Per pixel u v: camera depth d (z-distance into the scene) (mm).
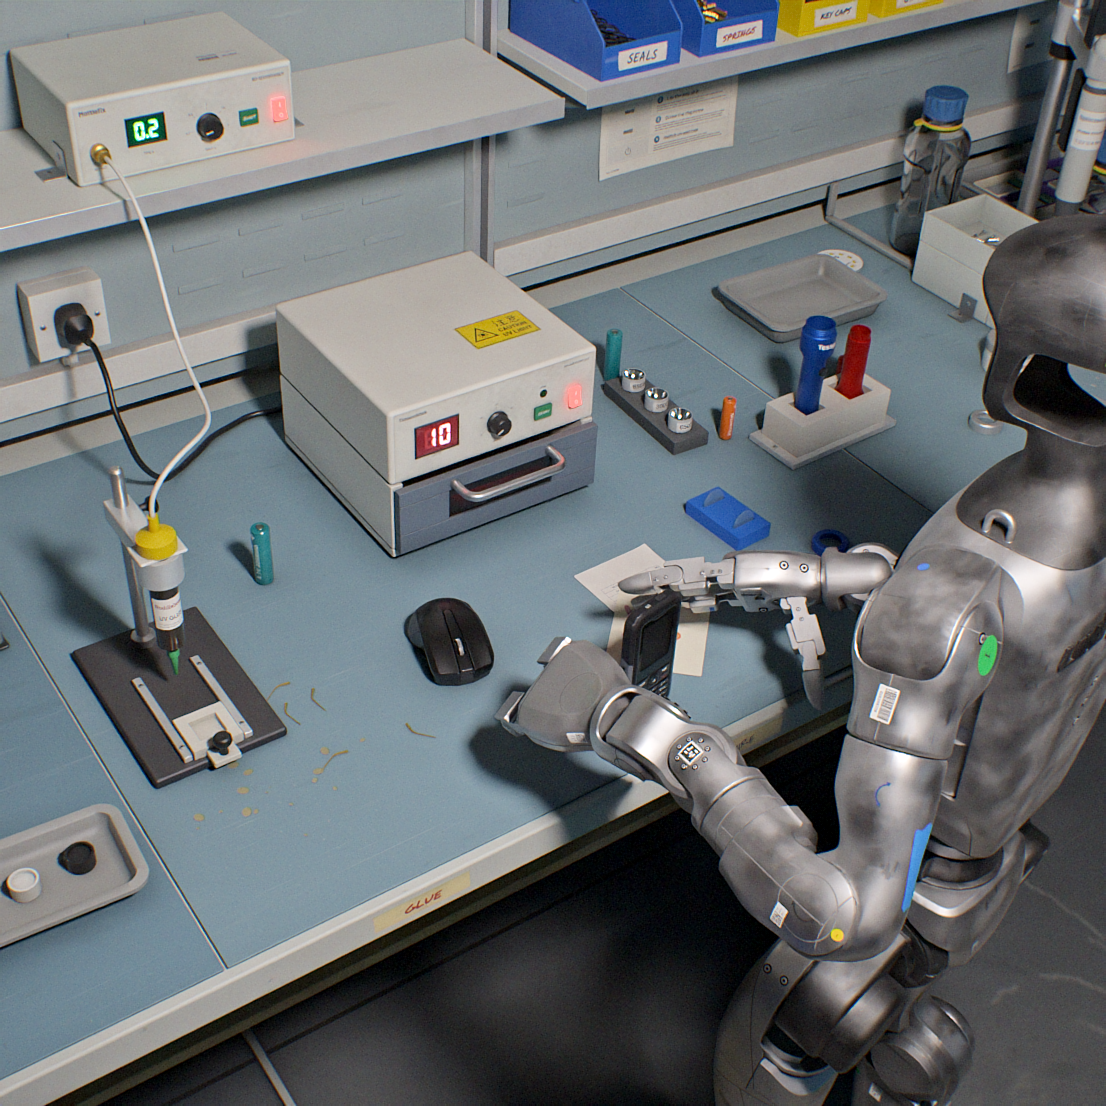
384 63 1594
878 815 957
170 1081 1921
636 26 1658
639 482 1628
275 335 1708
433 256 1800
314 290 1730
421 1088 1927
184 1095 1907
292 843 1226
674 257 2034
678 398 1759
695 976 2074
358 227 1717
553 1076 1947
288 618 1437
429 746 1315
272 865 1208
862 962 1237
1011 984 2083
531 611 1458
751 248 2055
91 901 1150
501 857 1242
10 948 1138
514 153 1786
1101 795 2362
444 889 1219
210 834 1230
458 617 1392
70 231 1314
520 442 1641
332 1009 2012
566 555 1527
